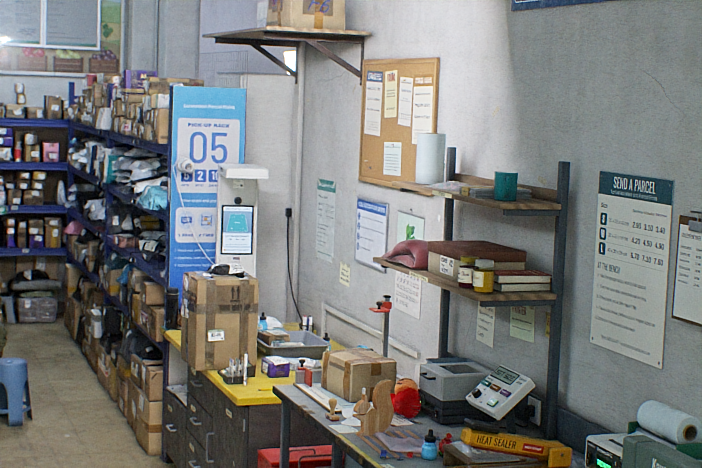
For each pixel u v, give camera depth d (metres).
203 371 5.903
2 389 7.759
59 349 9.785
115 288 8.499
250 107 7.264
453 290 4.408
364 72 6.249
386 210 5.980
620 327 4.084
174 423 6.664
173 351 6.888
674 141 3.814
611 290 4.135
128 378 7.884
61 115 10.803
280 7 6.188
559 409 4.385
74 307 10.114
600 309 4.199
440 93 5.425
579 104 4.337
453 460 4.052
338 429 4.429
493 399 4.351
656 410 3.549
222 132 6.891
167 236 6.884
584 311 4.304
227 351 5.847
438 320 5.441
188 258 6.900
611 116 4.145
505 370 4.478
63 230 10.923
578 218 4.342
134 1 11.048
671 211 3.822
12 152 11.048
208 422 5.961
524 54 4.711
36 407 8.024
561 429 4.372
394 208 5.914
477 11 5.086
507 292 4.335
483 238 5.032
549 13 4.534
